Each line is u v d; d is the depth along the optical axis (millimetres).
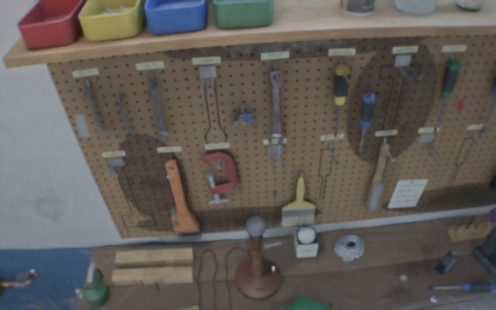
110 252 1339
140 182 1114
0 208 1196
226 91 925
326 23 687
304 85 926
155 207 1192
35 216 1231
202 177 1115
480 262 1213
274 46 852
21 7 769
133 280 1216
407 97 965
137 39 676
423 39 854
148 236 1291
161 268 1240
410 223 1366
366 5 695
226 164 1056
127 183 1114
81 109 930
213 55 858
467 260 1235
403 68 906
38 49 679
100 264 1303
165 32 676
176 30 675
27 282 1419
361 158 1102
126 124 947
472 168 1165
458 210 1352
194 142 1025
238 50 853
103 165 1061
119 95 910
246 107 960
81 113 938
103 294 1166
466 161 1141
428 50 874
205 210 1214
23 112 951
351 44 857
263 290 1184
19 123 973
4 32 802
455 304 1126
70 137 1017
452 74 882
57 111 957
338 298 1174
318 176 1141
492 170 1179
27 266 1435
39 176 1108
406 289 1178
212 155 1033
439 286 1175
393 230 1349
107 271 1282
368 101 930
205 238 1355
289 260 1288
